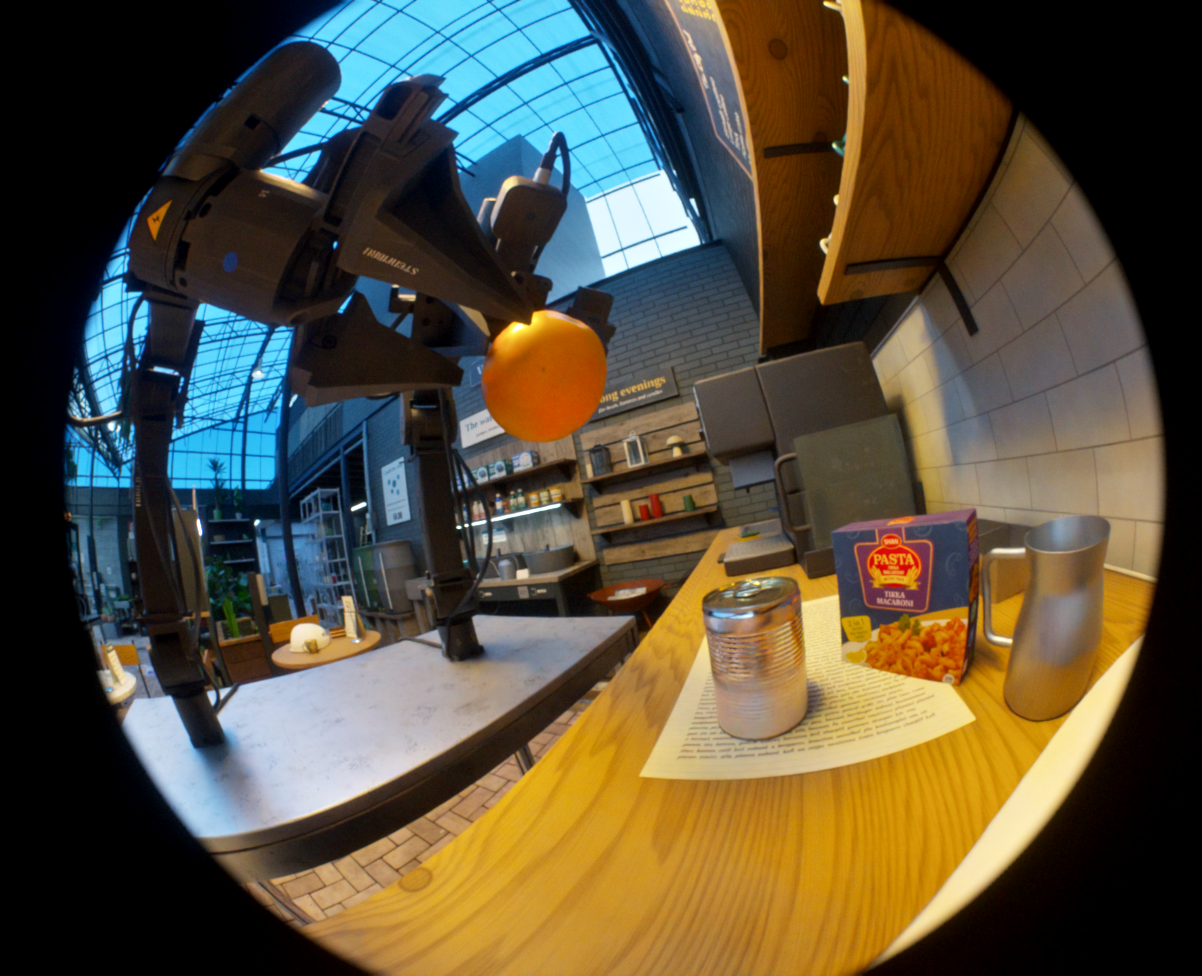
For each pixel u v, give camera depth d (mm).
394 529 3939
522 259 222
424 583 3029
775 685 188
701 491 2493
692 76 703
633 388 2690
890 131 110
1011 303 169
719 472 2464
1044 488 183
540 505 2750
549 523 2972
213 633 1081
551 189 182
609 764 198
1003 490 283
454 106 2424
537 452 2975
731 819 119
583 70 2465
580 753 217
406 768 177
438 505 461
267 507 5900
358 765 164
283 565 8823
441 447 473
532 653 457
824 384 623
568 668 389
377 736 219
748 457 785
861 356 588
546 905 68
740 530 1481
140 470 62
